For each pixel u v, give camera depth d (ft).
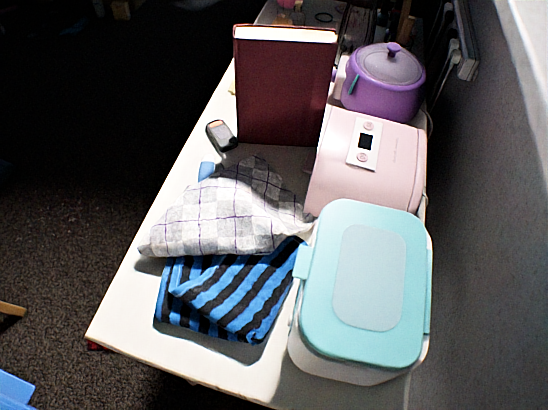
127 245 4.540
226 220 1.703
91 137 5.662
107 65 6.783
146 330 1.583
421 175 1.733
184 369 1.481
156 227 1.731
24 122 5.905
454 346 1.569
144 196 4.988
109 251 4.486
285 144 2.225
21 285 4.178
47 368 3.600
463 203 1.957
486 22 2.122
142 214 4.816
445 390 1.510
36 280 4.225
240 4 8.065
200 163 2.109
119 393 3.478
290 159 2.174
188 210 1.751
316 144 2.208
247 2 8.119
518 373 1.065
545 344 0.985
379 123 1.935
